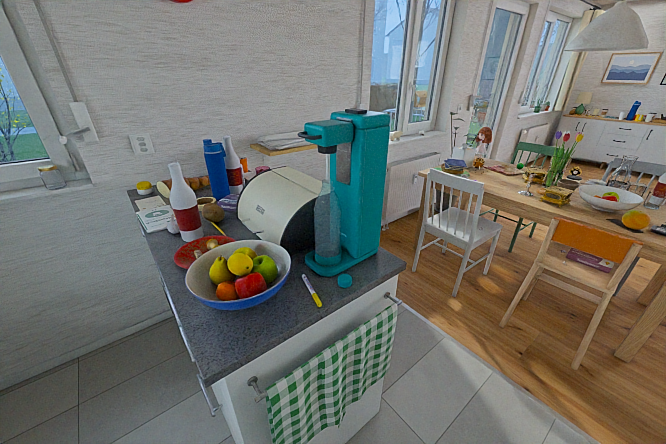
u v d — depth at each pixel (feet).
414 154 9.602
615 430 4.290
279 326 2.285
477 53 9.681
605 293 4.584
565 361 5.310
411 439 4.168
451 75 9.462
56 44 3.744
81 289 4.979
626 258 4.215
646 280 7.401
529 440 4.166
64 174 4.492
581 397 4.723
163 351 5.442
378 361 3.209
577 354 5.071
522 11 10.862
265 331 2.240
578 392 4.797
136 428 4.275
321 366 2.523
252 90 5.519
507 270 7.736
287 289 2.672
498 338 5.759
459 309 6.455
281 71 5.733
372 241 3.048
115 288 5.318
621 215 5.291
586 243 4.558
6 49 3.646
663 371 5.145
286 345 2.405
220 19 4.764
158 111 4.707
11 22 3.631
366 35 6.662
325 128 2.191
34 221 4.262
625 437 4.209
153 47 4.364
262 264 2.466
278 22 5.350
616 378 5.021
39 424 4.315
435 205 11.418
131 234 5.145
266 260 2.500
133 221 5.086
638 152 14.557
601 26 4.867
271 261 2.523
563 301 6.702
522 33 11.471
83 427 4.279
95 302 5.196
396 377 5.011
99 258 4.972
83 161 4.354
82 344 5.326
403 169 8.862
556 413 4.495
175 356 5.349
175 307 2.460
